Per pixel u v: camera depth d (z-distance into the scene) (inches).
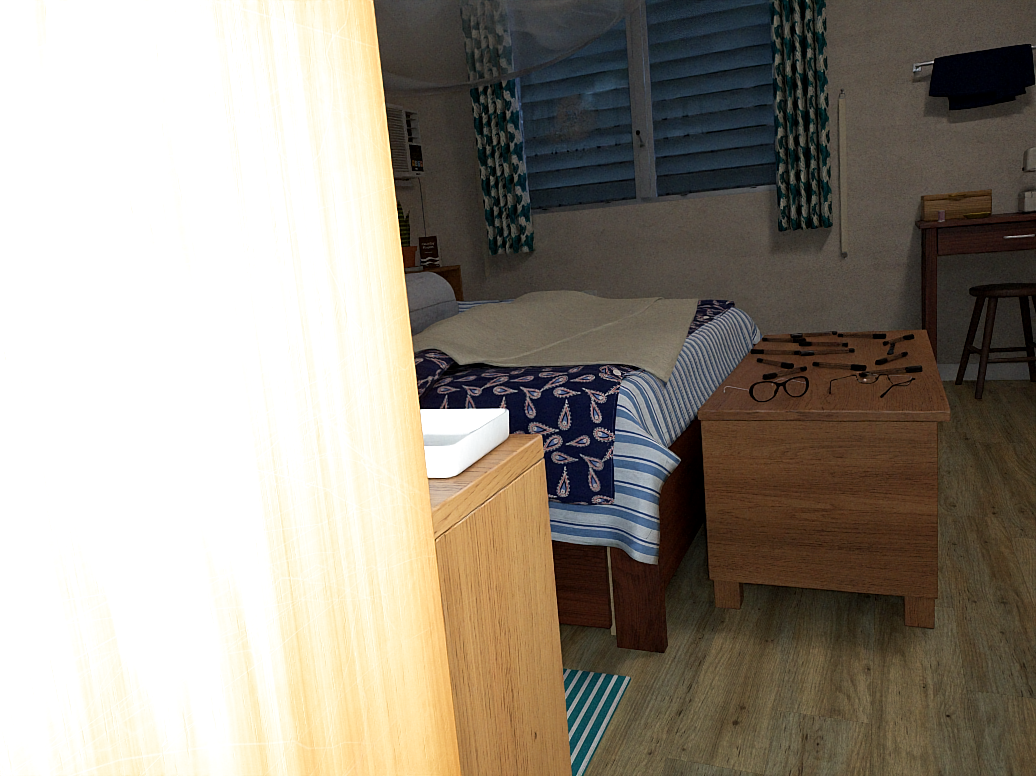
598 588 69.66
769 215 161.51
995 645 63.78
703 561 84.10
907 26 146.18
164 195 7.61
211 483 8.10
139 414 7.33
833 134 154.23
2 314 6.21
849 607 71.82
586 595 70.25
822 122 148.68
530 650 23.26
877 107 150.51
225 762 8.24
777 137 152.34
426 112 185.91
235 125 8.45
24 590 6.35
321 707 9.64
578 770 53.20
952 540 83.64
